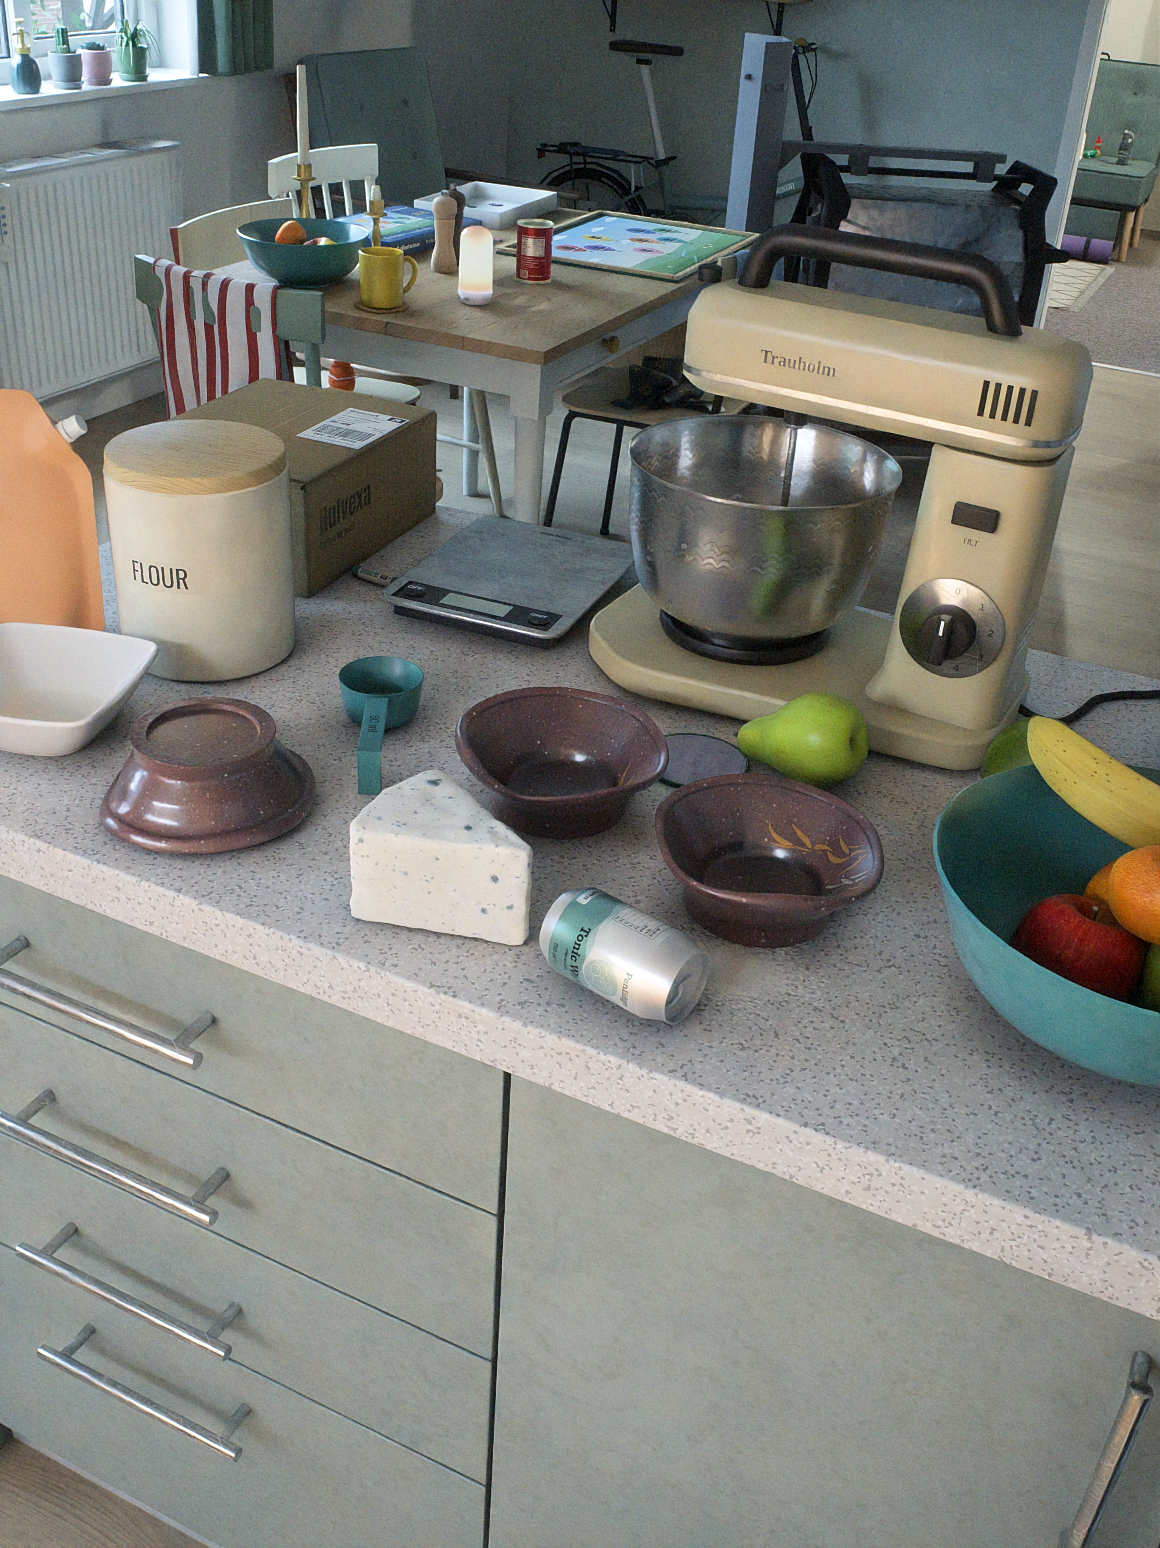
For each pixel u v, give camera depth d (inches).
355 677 43.35
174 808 36.56
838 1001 33.48
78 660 42.86
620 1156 33.94
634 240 132.14
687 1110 31.14
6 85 155.89
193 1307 45.39
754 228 152.88
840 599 43.55
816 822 37.24
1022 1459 32.66
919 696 42.90
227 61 166.52
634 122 231.97
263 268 109.57
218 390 96.28
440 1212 37.81
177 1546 58.09
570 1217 35.66
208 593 42.90
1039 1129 30.33
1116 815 33.54
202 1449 49.36
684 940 31.88
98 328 162.98
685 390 130.04
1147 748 44.55
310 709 43.47
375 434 52.14
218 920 35.11
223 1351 42.60
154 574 42.61
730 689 43.69
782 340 40.47
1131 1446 28.93
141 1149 42.65
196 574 42.51
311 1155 39.14
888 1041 32.41
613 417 128.13
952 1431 33.23
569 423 130.85
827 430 47.13
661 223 139.97
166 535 41.89
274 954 34.76
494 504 152.70
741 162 157.77
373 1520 46.46
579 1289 36.75
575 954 32.24
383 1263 39.91
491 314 108.12
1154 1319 29.29
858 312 40.05
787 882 36.57
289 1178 40.05
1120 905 31.32
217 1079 39.47
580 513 155.65
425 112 196.09
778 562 41.80
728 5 217.99
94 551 45.37
